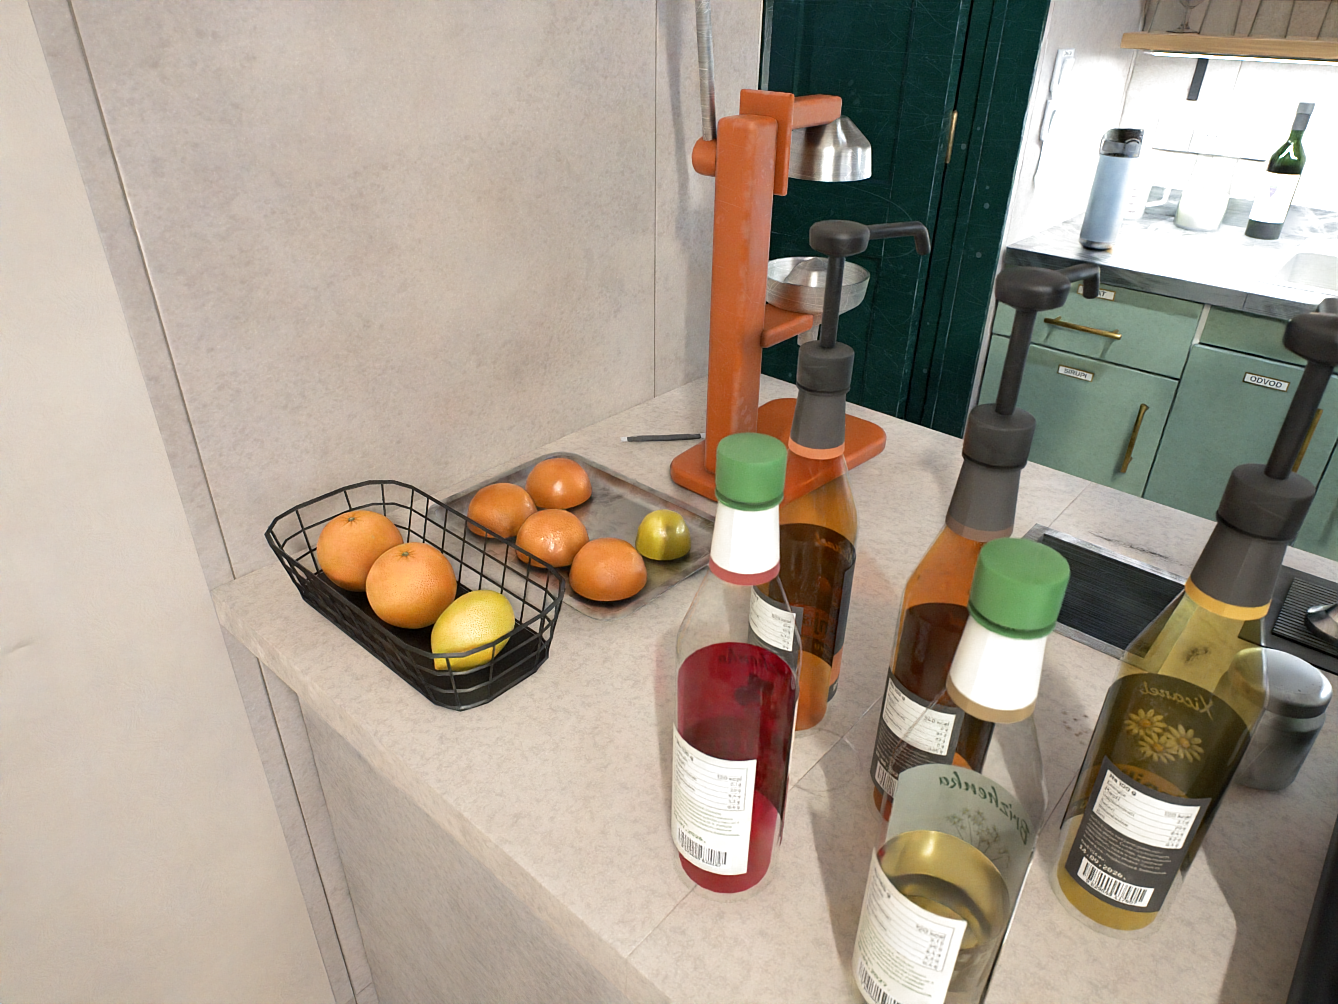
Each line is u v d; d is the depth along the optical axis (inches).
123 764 32.67
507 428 41.50
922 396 89.46
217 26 26.79
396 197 33.17
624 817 24.14
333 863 42.67
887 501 39.37
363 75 30.66
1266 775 25.01
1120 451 80.49
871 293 87.38
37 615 28.63
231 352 30.49
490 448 41.12
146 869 34.94
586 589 32.36
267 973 41.85
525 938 29.96
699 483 38.46
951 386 86.91
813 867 22.87
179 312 28.77
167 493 30.46
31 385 26.29
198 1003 39.30
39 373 26.34
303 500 34.61
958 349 84.97
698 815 20.56
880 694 28.55
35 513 27.56
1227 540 16.84
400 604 29.19
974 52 74.10
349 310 33.31
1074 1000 19.97
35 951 32.58
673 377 49.77
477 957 34.14
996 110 74.65
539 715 27.44
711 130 32.76
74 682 30.27
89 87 24.88
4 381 25.74
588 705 27.87
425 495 33.38
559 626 31.27
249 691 35.72
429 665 29.07
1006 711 14.47
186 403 29.96
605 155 40.29
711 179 46.41
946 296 83.49
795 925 21.45
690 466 39.39
